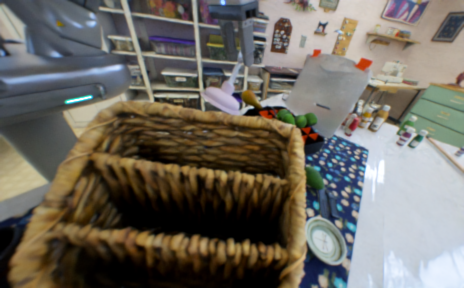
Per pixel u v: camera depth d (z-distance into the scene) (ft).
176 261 0.743
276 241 0.902
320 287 0.951
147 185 0.806
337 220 1.332
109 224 0.864
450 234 1.371
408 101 9.583
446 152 2.498
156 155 1.014
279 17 6.335
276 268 0.679
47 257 0.611
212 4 0.914
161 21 5.387
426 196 1.716
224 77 7.080
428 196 1.721
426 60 8.690
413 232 1.340
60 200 0.622
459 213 1.580
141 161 0.730
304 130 2.224
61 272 0.643
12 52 1.208
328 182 1.688
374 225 1.344
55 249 0.629
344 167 1.935
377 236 1.265
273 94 7.454
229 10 0.855
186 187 0.808
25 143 1.705
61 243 0.646
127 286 0.813
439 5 8.088
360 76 1.794
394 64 7.890
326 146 2.281
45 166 1.902
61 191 0.628
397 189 1.747
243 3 0.798
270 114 2.508
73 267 0.691
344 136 2.624
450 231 1.396
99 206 0.794
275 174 1.042
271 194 0.796
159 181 0.777
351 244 1.184
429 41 8.529
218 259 0.638
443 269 1.130
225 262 0.707
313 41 7.297
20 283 0.504
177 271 0.783
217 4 0.889
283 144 0.892
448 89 7.112
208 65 6.606
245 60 1.047
